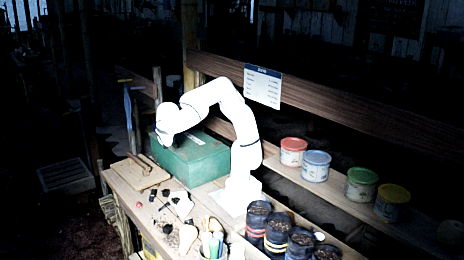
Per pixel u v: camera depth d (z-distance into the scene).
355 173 0.994
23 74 4.560
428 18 3.157
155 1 7.572
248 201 1.398
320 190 1.037
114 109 4.590
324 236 1.211
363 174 0.988
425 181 2.957
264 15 4.919
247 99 5.011
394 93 3.085
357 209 0.943
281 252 1.036
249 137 1.176
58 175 2.760
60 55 8.202
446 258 0.745
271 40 5.021
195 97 1.142
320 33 4.296
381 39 3.641
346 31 3.977
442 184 2.888
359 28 3.826
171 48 6.507
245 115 1.142
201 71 1.637
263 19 5.039
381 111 0.939
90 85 3.815
